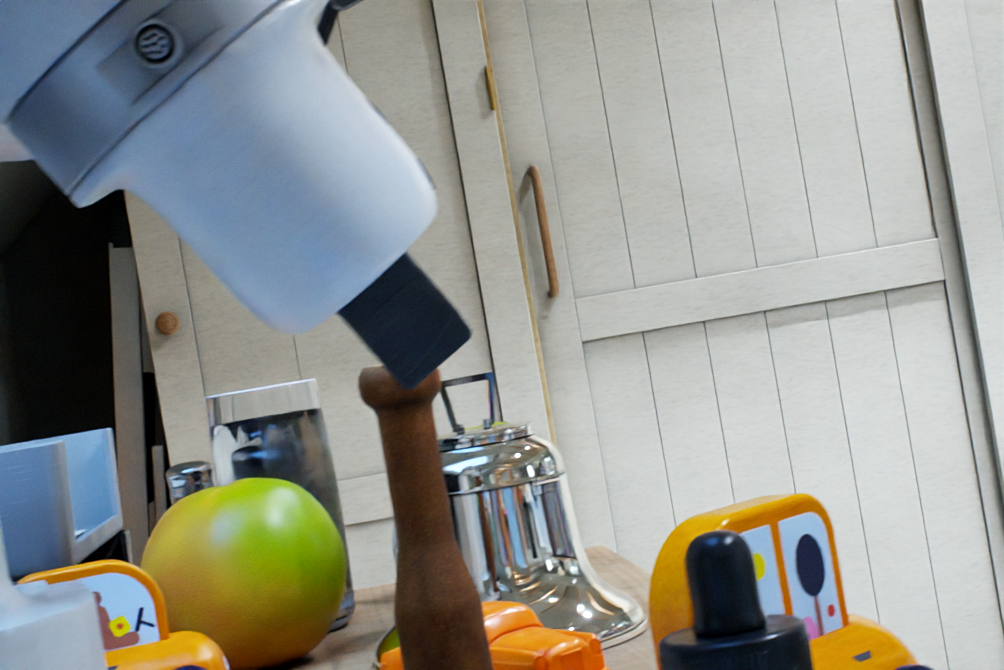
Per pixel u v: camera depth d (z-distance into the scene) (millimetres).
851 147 3045
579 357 2985
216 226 388
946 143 3025
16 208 3274
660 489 3002
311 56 394
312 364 2895
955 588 3048
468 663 621
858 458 3036
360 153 390
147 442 3269
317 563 894
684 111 3017
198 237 396
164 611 800
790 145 3034
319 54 399
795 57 3038
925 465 3047
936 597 3047
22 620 475
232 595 874
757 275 3017
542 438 851
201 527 887
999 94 3043
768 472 3020
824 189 3039
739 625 433
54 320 3478
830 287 3029
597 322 2989
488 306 2917
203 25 376
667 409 3005
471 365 2920
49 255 3480
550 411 2946
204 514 891
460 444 831
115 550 1153
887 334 3045
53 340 3477
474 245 2917
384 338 405
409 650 624
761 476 3019
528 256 2979
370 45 2914
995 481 3051
